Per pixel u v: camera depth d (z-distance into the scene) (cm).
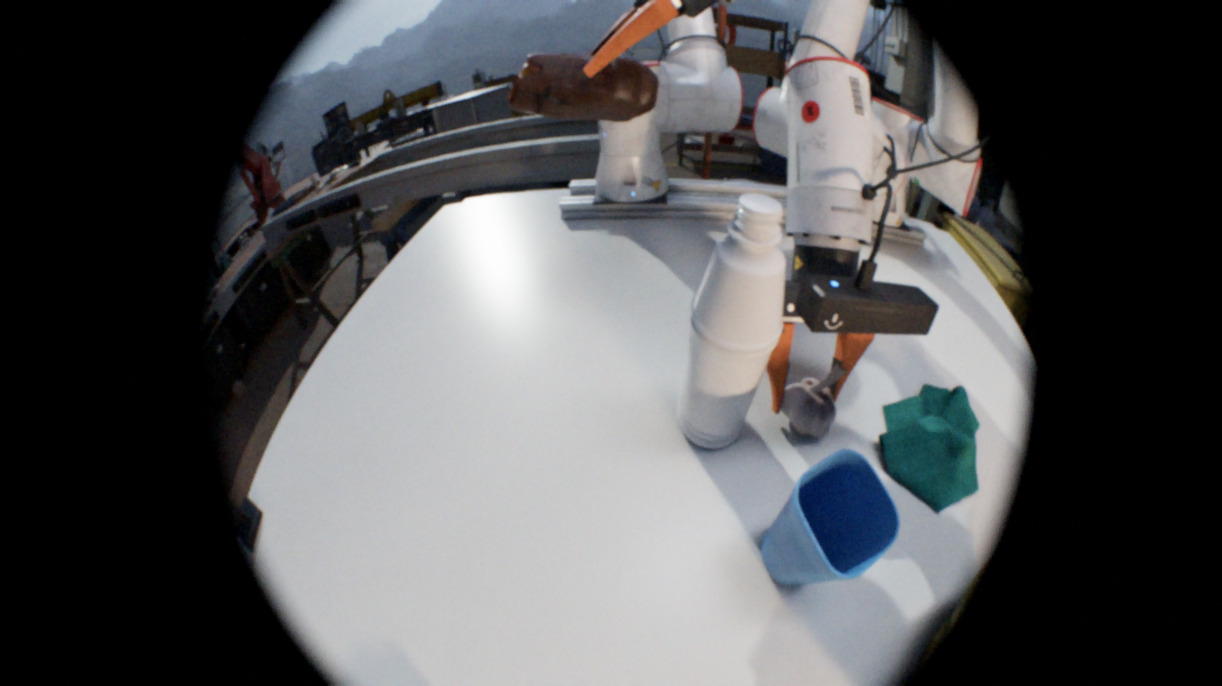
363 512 24.4
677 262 48.1
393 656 16.2
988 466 20.8
